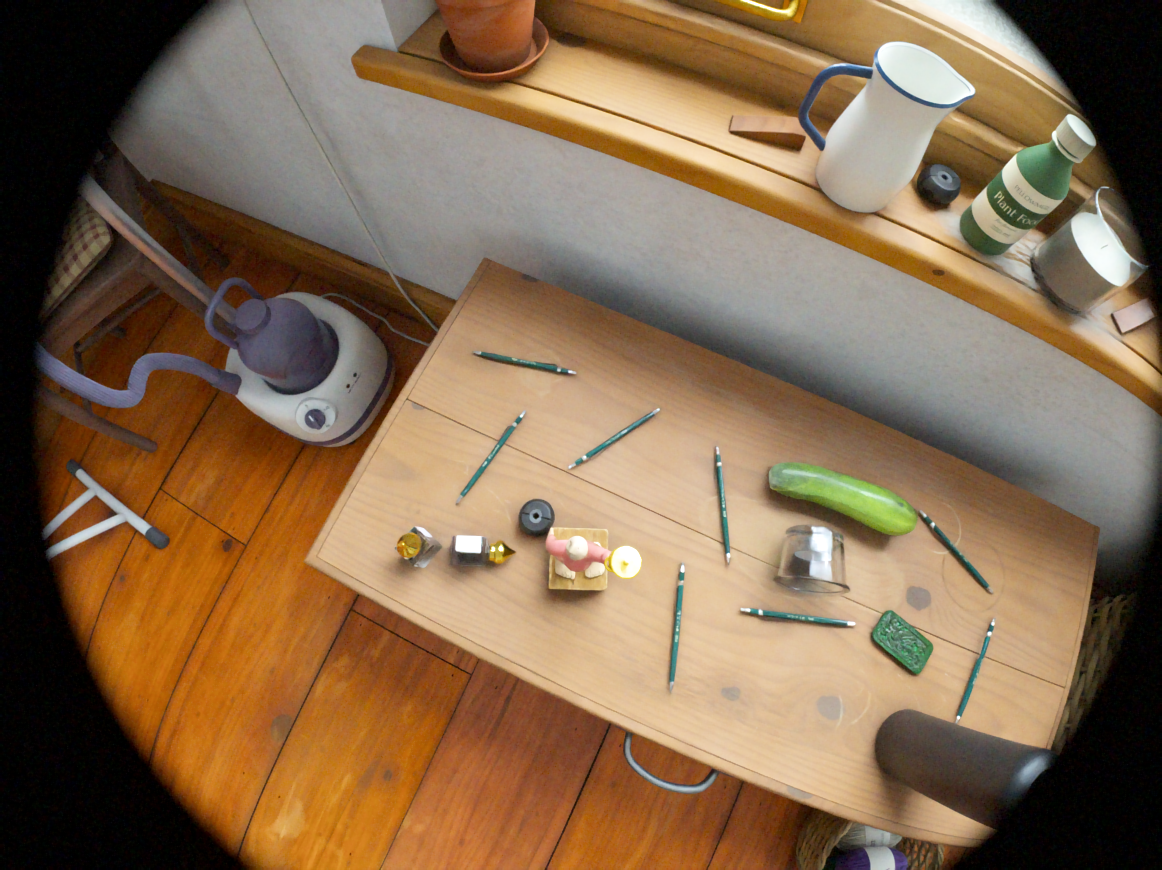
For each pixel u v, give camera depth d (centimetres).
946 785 35.6
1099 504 62.7
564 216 61.6
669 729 48.0
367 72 47.5
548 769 88.8
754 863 83.8
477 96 45.3
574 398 58.8
